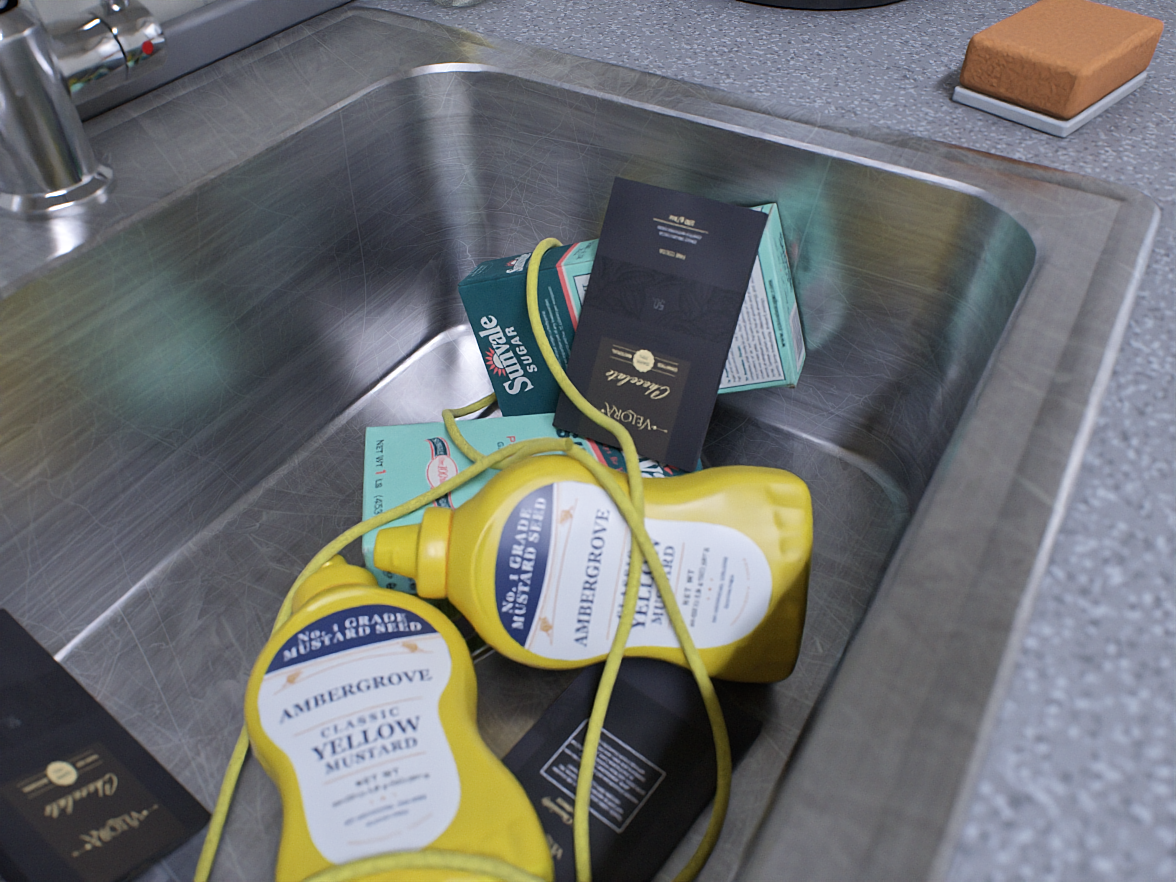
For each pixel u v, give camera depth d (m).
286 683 0.394
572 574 0.413
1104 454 0.321
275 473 0.553
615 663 0.417
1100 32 0.496
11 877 0.330
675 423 0.491
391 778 0.356
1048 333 0.365
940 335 0.490
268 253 0.502
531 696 0.448
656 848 0.388
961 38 0.585
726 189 0.514
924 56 0.565
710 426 0.584
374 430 0.519
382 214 0.568
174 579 0.499
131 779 0.390
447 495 0.481
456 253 0.622
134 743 0.406
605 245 0.494
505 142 0.574
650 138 0.521
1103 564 0.287
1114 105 0.516
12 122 0.402
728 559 0.415
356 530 0.458
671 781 0.408
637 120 0.519
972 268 0.462
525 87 0.545
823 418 0.561
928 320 0.492
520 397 0.562
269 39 0.576
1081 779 0.237
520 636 0.419
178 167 0.463
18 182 0.420
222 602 0.488
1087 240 0.413
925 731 0.243
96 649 0.468
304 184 0.509
